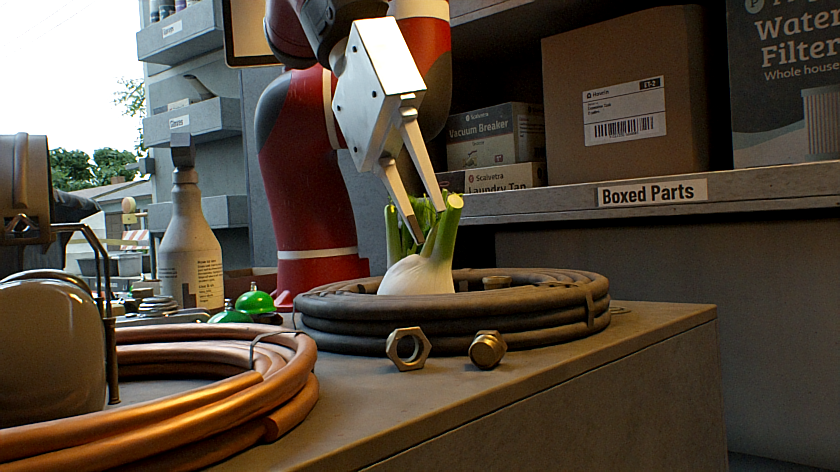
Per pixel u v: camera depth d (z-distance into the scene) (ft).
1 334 1.292
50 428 1.120
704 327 2.807
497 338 1.973
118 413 1.177
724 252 3.389
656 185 3.127
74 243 20.077
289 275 3.618
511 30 4.035
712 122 3.357
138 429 1.184
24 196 1.402
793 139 2.972
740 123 3.097
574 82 3.587
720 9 3.916
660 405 2.464
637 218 4.462
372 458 1.413
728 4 3.107
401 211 2.250
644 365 2.383
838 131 2.871
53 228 1.410
